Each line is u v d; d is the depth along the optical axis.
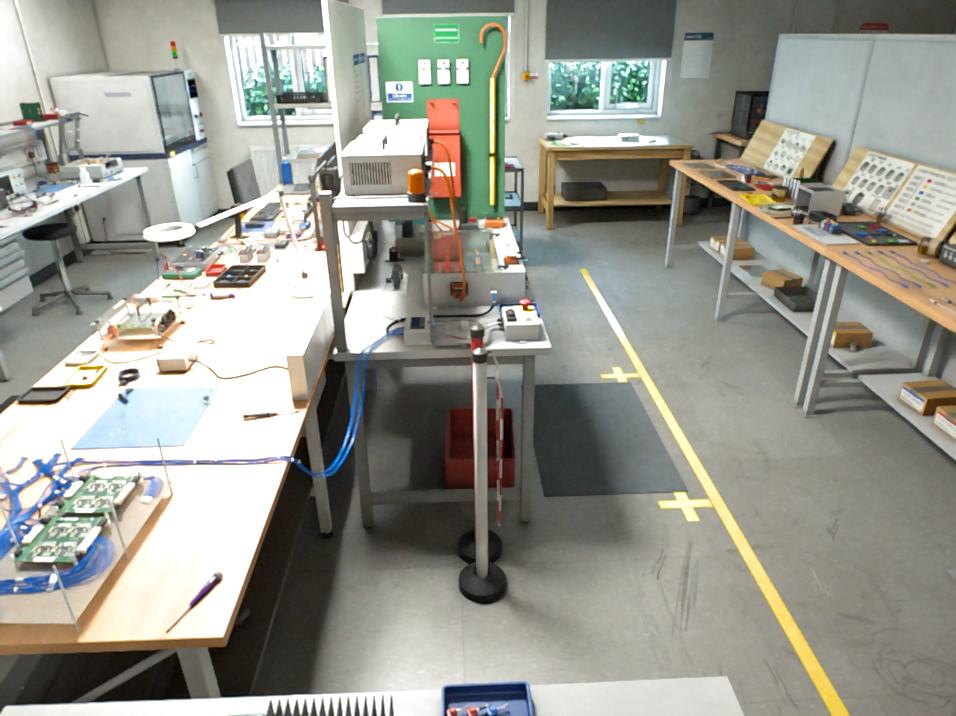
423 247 3.252
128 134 5.772
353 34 2.997
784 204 3.790
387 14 6.441
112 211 6.059
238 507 1.538
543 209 7.221
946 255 2.842
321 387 2.752
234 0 6.345
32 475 1.660
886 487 2.857
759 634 2.172
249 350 2.306
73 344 4.311
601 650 2.126
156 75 5.694
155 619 1.243
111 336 2.305
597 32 6.590
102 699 1.551
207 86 6.682
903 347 3.613
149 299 2.419
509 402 3.561
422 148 2.218
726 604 2.288
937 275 2.732
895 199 3.470
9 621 1.195
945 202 3.151
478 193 3.814
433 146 3.583
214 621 1.238
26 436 1.824
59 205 4.370
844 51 4.065
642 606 2.286
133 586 1.319
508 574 2.431
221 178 7.086
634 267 5.560
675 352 4.085
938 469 2.968
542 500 2.812
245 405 1.962
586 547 2.552
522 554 2.523
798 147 4.496
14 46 5.147
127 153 5.845
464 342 2.296
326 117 6.989
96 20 6.378
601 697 1.086
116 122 5.725
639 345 4.183
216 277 3.010
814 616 2.235
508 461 2.822
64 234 4.656
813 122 4.440
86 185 4.957
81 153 5.376
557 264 5.658
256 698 1.092
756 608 2.270
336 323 2.239
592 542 2.577
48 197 4.599
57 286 5.331
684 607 2.279
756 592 2.335
